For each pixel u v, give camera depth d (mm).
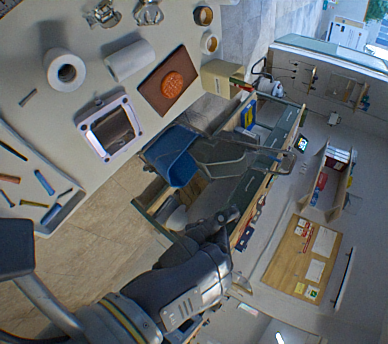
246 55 2180
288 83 2933
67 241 678
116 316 55
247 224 1310
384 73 2176
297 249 1442
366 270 1184
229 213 182
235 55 1951
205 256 126
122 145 286
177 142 1054
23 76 125
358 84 2302
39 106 153
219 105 2015
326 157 1959
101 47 216
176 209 1482
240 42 1945
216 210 1778
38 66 140
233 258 1392
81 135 207
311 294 1087
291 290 1135
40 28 129
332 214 1620
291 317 944
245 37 2002
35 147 153
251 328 2932
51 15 135
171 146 1034
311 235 1543
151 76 315
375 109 2351
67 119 196
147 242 1488
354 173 2098
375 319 797
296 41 2963
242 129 2083
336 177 2074
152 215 1187
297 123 1896
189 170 1216
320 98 2774
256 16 2048
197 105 1650
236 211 187
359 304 941
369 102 2350
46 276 510
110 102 244
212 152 1034
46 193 169
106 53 227
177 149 1017
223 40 1657
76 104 205
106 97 251
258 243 1513
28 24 114
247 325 3002
